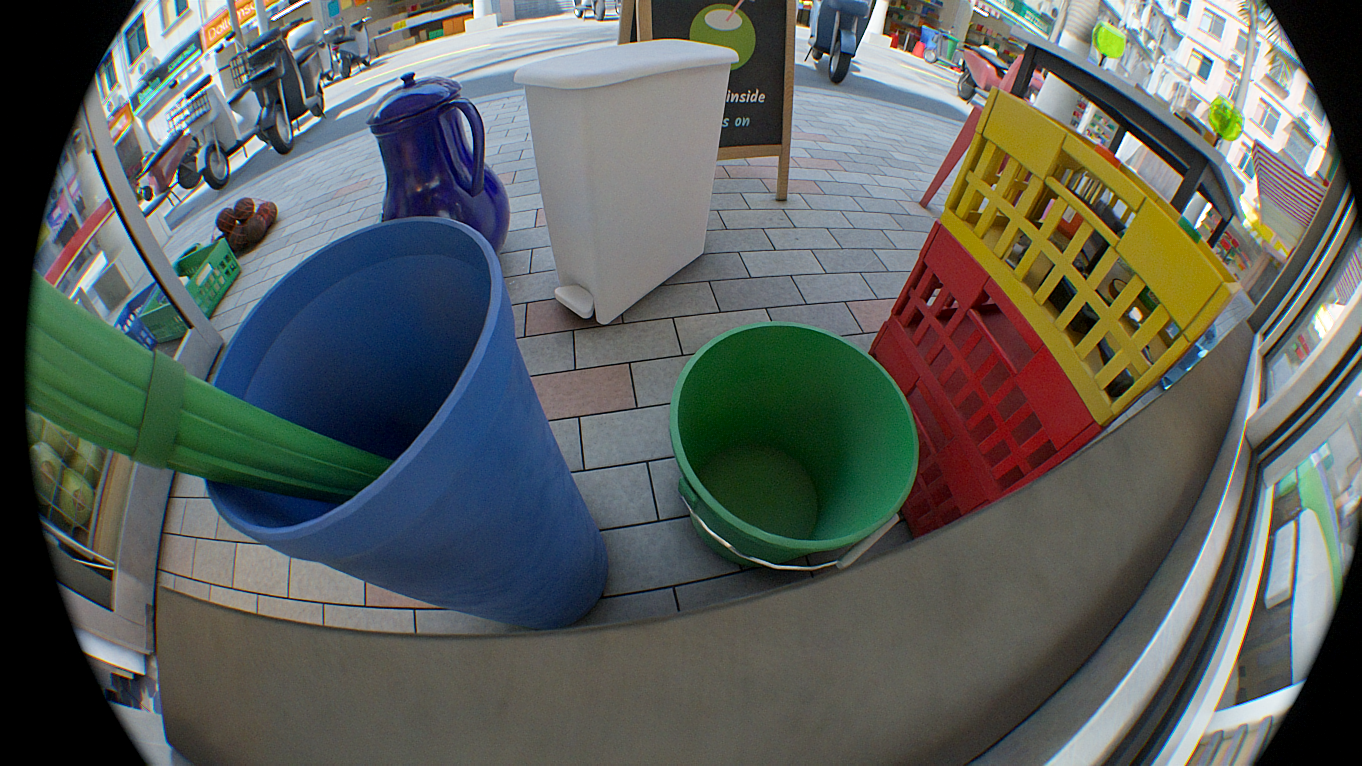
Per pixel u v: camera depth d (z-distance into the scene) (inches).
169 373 2.49
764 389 22.74
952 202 16.26
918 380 21.37
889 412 18.26
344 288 8.30
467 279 8.92
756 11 30.23
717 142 29.03
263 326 6.27
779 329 19.65
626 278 30.35
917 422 21.81
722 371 20.28
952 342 18.32
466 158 25.54
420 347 11.18
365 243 7.99
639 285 32.40
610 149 21.12
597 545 17.63
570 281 31.65
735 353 19.93
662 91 21.11
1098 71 15.48
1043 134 10.19
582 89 17.03
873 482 18.44
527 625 15.33
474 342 11.24
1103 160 8.12
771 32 32.29
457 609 9.77
